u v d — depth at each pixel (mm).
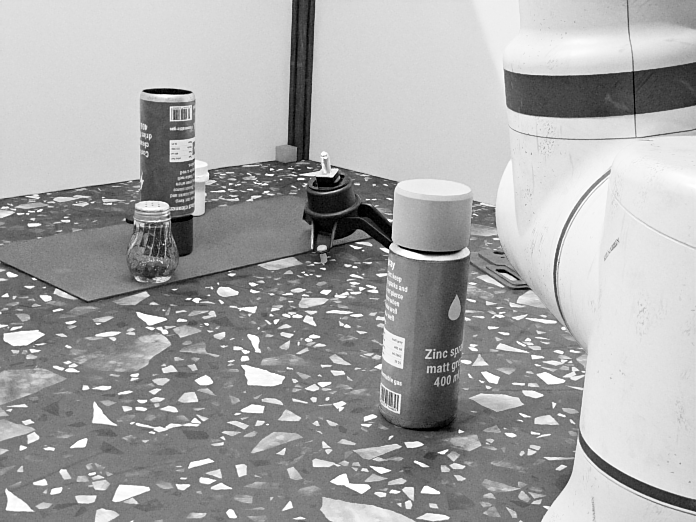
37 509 741
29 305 1140
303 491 784
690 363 548
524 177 736
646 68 660
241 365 1009
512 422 916
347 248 1412
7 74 1538
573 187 694
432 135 1755
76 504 750
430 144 1761
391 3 1768
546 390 987
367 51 1824
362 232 1483
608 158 679
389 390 894
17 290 1185
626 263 571
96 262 1289
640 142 613
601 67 665
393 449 856
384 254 1394
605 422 598
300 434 874
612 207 587
